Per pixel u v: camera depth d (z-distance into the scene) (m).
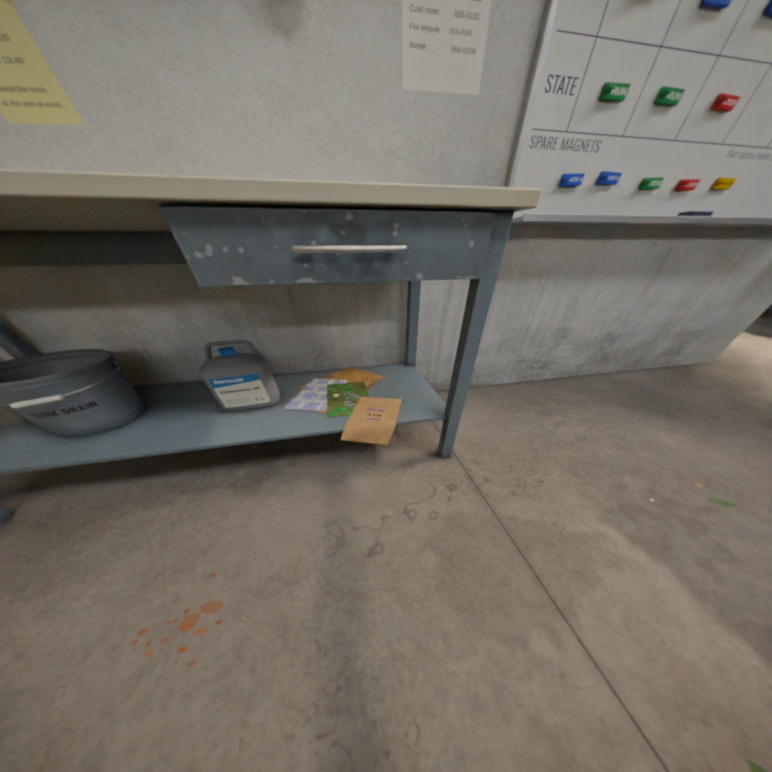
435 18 0.592
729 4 0.642
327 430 0.750
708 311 1.408
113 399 0.737
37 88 0.554
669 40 0.672
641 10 0.629
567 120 0.741
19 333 0.853
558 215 0.821
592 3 0.607
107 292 0.824
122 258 0.731
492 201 0.399
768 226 1.074
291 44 0.578
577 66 0.672
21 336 0.860
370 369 1.150
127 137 0.622
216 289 0.877
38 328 0.854
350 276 0.448
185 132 0.634
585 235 0.997
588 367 1.530
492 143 0.760
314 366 1.159
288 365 1.130
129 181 0.312
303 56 0.592
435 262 0.460
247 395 0.815
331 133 0.683
